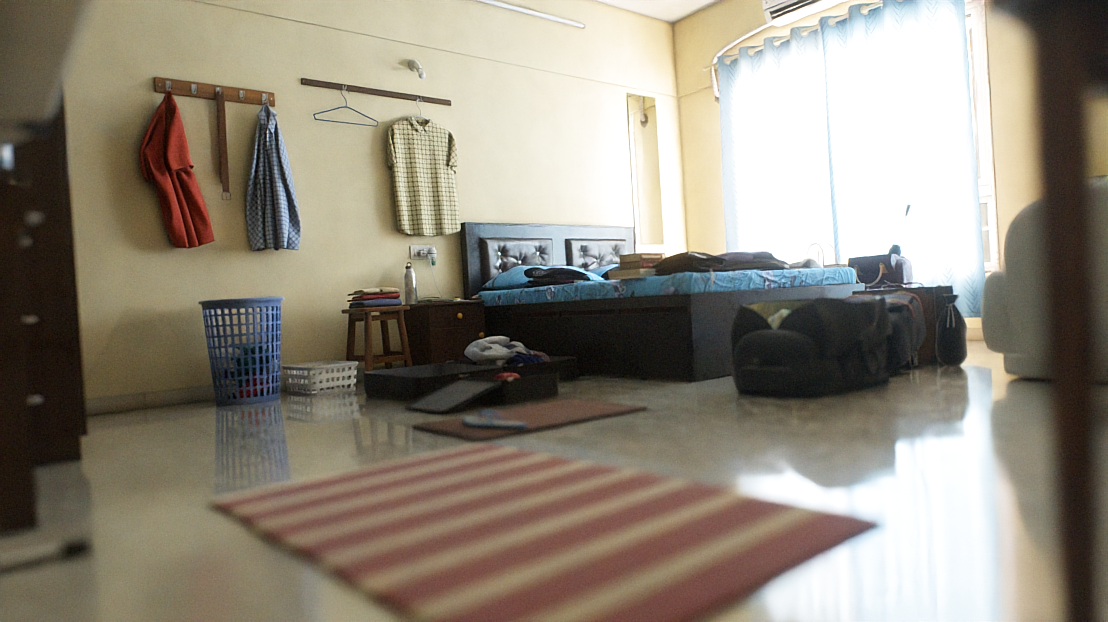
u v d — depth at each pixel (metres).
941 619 0.857
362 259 4.368
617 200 5.757
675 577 1.009
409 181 4.537
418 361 4.382
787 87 5.348
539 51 5.288
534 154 5.237
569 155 5.450
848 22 4.893
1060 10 0.759
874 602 0.913
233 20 3.939
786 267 3.928
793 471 1.587
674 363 3.384
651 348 3.494
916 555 1.060
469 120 4.890
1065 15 0.756
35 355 2.210
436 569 1.097
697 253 3.532
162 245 3.682
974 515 1.221
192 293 3.764
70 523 1.527
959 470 1.511
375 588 1.038
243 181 3.944
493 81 5.027
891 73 4.647
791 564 1.032
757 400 2.632
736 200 5.724
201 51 3.830
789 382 2.619
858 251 4.998
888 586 0.958
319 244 4.202
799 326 2.679
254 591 1.080
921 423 2.027
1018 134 4.266
